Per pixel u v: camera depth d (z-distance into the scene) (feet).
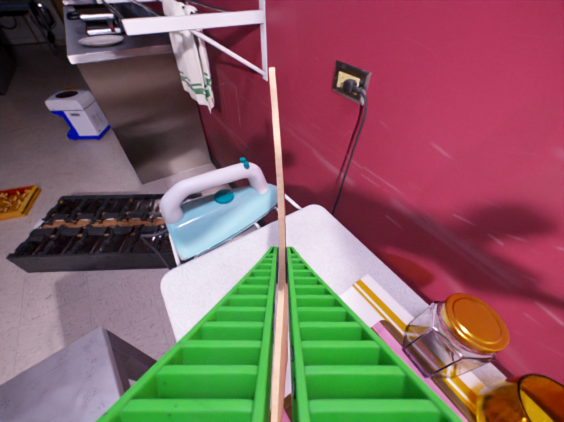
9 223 5.486
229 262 1.488
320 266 1.474
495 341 0.833
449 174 1.499
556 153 1.071
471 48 1.175
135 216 5.011
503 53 1.089
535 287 1.346
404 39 1.413
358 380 0.167
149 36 5.501
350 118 2.000
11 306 4.169
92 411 0.986
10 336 3.836
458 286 1.759
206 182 1.423
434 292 1.972
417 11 1.304
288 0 2.068
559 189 1.109
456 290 1.787
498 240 1.411
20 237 5.211
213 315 0.240
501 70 1.116
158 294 4.342
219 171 1.467
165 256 4.423
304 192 3.166
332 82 1.998
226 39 3.333
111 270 4.673
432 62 1.338
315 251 1.551
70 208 5.140
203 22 2.174
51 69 13.346
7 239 5.171
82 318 4.038
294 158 3.038
